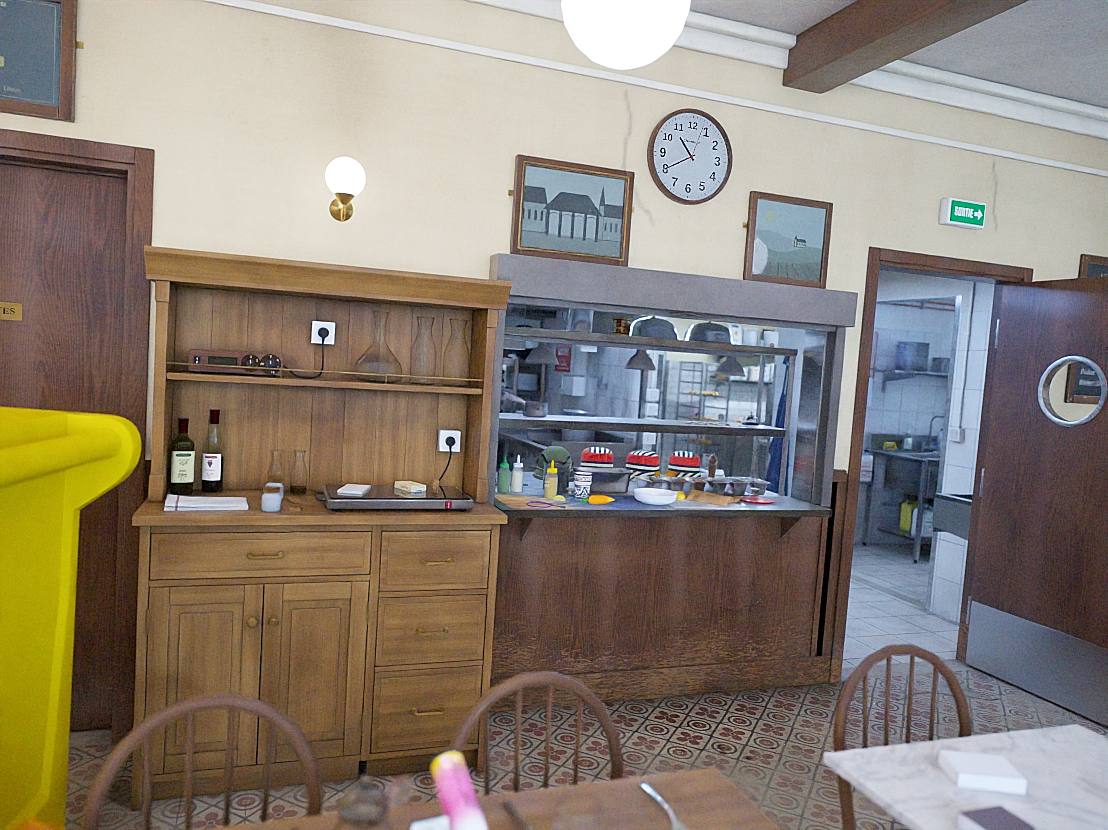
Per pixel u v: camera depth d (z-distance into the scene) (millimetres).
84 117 2731
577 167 3292
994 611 4193
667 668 3658
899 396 7419
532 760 3012
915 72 3740
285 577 2614
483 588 2847
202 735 2574
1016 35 3381
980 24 3301
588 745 3159
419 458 3175
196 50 2825
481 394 3002
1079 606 3777
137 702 2499
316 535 2634
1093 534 3728
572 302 3291
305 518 2592
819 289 3616
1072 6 3096
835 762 1587
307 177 2982
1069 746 1722
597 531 3500
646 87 3386
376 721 2755
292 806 2609
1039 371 4008
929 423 7564
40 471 1580
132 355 2830
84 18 2706
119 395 2937
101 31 2725
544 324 7890
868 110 3770
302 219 2989
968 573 4394
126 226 2801
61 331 2858
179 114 2825
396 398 3124
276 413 2983
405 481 2967
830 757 1603
